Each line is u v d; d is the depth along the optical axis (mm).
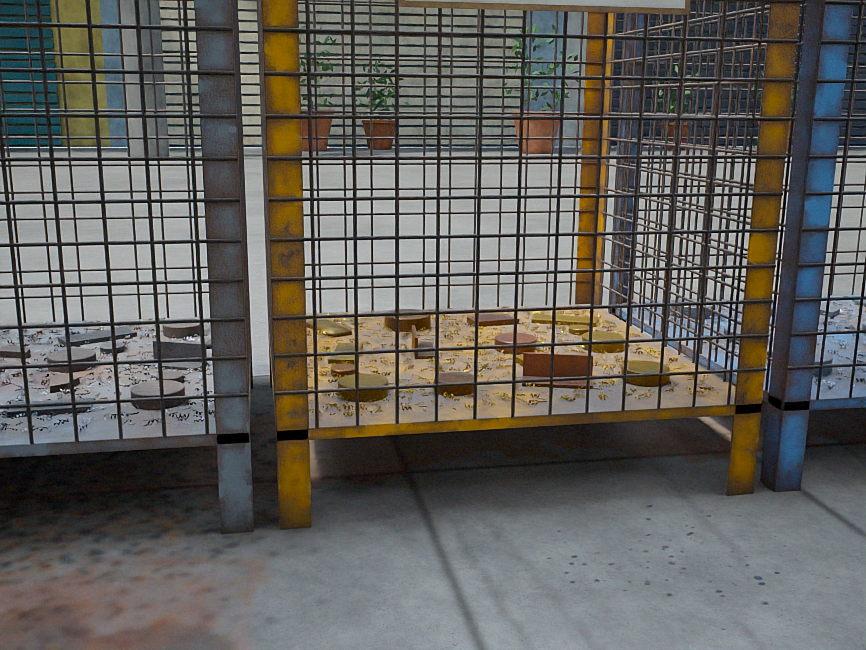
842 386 989
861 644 691
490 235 839
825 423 1173
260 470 1010
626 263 1328
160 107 6568
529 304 1890
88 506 917
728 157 864
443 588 766
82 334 1162
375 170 5672
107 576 782
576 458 1051
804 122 886
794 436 950
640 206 3750
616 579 783
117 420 867
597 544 845
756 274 899
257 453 1059
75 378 970
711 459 1051
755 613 732
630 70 1293
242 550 829
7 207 756
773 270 902
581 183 1346
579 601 748
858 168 6197
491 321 1245
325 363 1062
